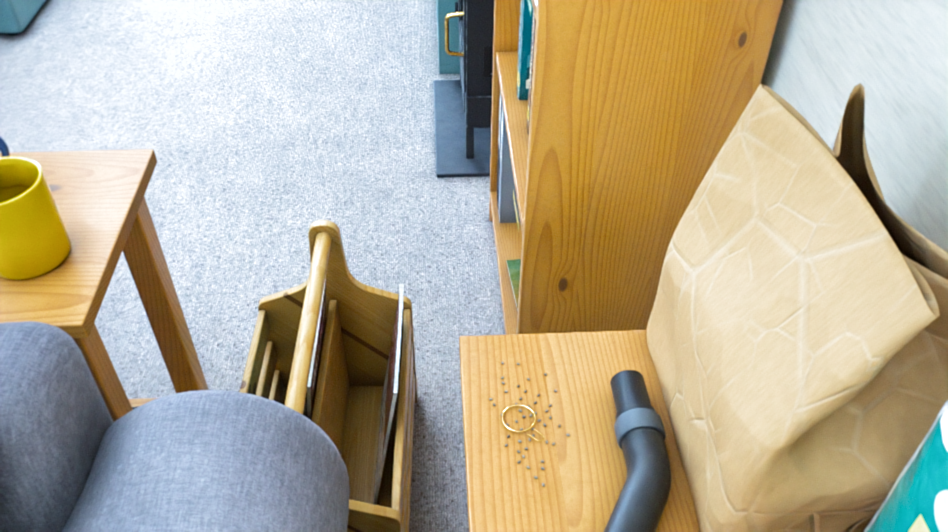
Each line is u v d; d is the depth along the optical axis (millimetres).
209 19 2634
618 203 1124
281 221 1889
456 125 2164
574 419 768
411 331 1374
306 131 2162
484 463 732
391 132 2160
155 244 1039
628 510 655
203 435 703
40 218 789
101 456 724
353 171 2032
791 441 552
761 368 589
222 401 732
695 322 682
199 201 1942
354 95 2295
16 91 2306
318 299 1127
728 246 672
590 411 775
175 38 2539
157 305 1086
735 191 669
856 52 822
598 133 1045
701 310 677
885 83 771
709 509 650
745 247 655
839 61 856
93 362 843
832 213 580
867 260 540
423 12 2675
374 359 1421
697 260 700
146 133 2153
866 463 573
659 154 1072
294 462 726
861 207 559
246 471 689
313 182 1998
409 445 1320
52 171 951
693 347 683
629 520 647
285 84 2338
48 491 673
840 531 637
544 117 1025
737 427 596
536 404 781
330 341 1255
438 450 1430
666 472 686
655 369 813
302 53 2472
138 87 2324
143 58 2446
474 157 2057
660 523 690
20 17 2506
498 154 1723
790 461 567
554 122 1031
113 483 685
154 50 2482
